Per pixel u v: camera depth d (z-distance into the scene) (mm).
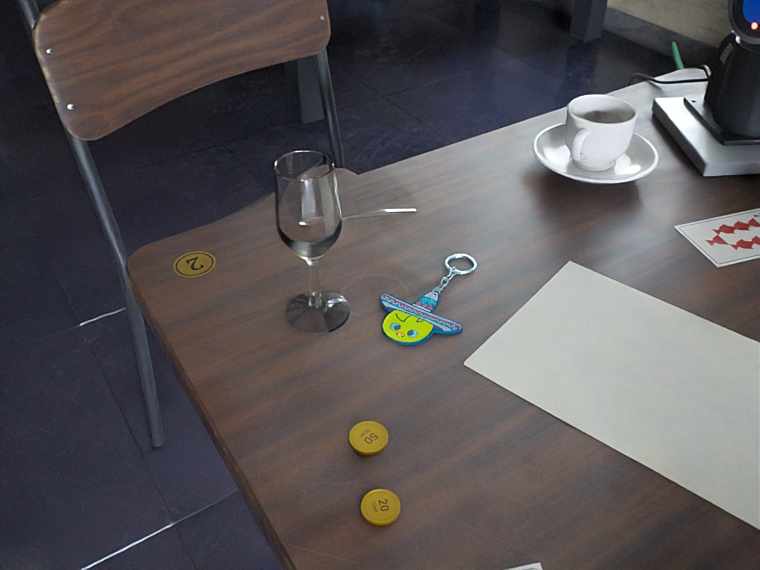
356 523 404
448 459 436
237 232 619
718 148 688
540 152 687
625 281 562
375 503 411
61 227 1939
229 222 631
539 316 532
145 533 1237
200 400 476
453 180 679
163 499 1290
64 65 909
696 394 472
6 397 1478
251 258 591
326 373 492
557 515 406
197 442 1384
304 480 426
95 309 1683
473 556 388
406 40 2912
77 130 946
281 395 477
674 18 2690
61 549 1217
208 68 1075
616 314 533
